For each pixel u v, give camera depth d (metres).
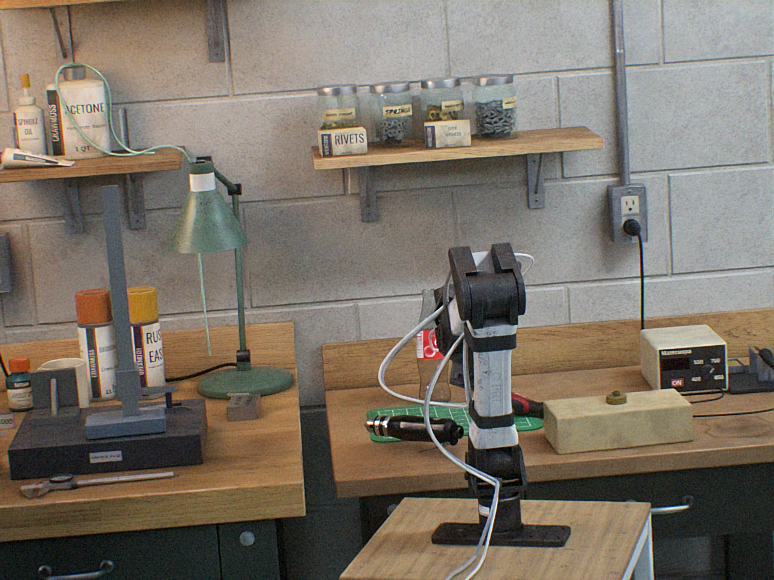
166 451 2.965
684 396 3.363
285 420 3.198
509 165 3.534
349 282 3.559
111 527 2.846
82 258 3.518
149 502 2.842
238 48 3.459
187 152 3.491
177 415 3.082
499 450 2.737
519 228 3.559
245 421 3.210
